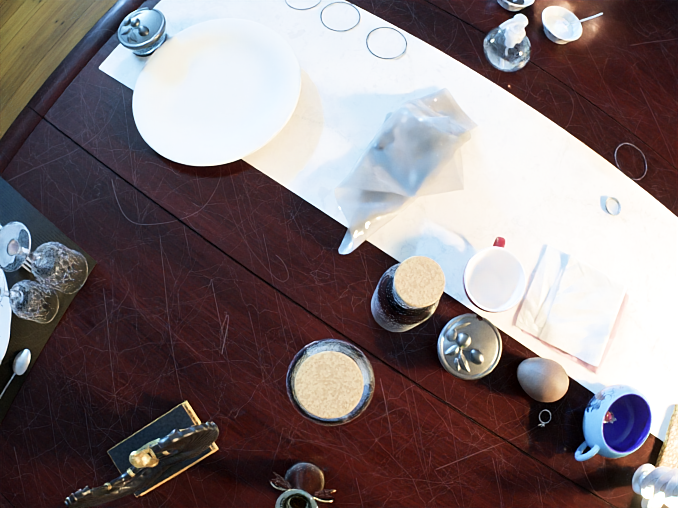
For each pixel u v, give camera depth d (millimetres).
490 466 665
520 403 685
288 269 731
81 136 783
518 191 752
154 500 657
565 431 673
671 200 751
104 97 799
